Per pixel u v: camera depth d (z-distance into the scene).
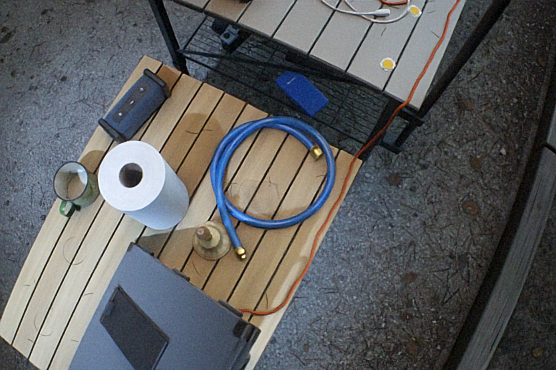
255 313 0.976
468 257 1.467
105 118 0.997
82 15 1.641
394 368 1.396
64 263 0.995
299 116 1.557
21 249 1.453
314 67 1.253
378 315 1.430
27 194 1.493
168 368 0.676
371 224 1.488
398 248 1.471
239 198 1.031
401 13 0.843
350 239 1.477
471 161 1.530
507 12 1.665
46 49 1.610
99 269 0.995
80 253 1.001
